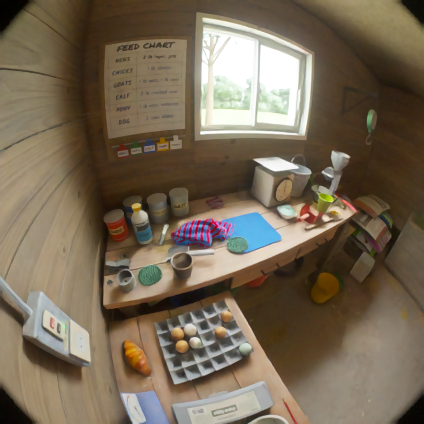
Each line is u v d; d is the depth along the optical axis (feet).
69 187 1.560
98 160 2.501
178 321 1.798
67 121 1.436
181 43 1.947
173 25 1.714
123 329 1.645
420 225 3.242
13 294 0.354
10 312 0.299
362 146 5.654
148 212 3.316
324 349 3.067
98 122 2.178
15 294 0.373
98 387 0.722
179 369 1.289
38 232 0.854
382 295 3.923
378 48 1.731
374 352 2.322
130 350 1.343
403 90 2.992
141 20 1.452
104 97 1.978
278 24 2.113
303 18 2.041
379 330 2.864
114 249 2.446
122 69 1.851
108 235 2.693
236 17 1.884
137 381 1.124
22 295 0.474
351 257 5.797
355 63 3.164
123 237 2.599
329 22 1.958
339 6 1.062
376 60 2.482
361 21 1.113
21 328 0.331
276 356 3.197
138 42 1.678
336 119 4.171
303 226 3.043
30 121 0.686
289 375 2.683
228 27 2.139
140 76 2.045
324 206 3.274
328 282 4.552
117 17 1.228
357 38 1.979
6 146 0.442
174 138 2.781
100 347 1.194
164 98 2.411
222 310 1.990
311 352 3.097
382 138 5.374
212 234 2.721
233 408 0.853
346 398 1.514
